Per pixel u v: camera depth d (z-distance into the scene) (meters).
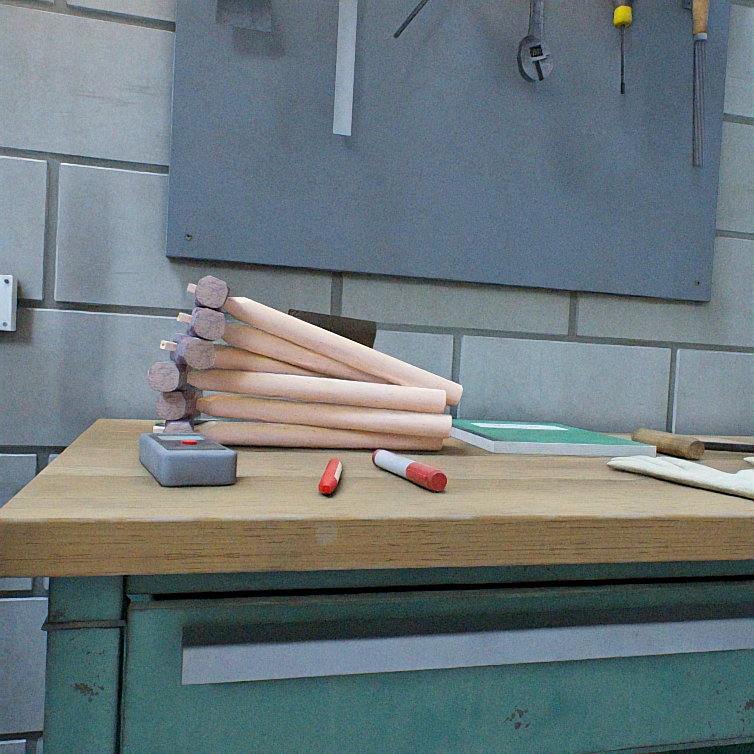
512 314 1.196
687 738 0.598
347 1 1.051
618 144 1.209
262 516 0.474
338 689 0.518
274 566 0.475
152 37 1.032
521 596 0.553
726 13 1.251
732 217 1.297
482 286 1.180
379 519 0.492
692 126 1.244
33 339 1.010
